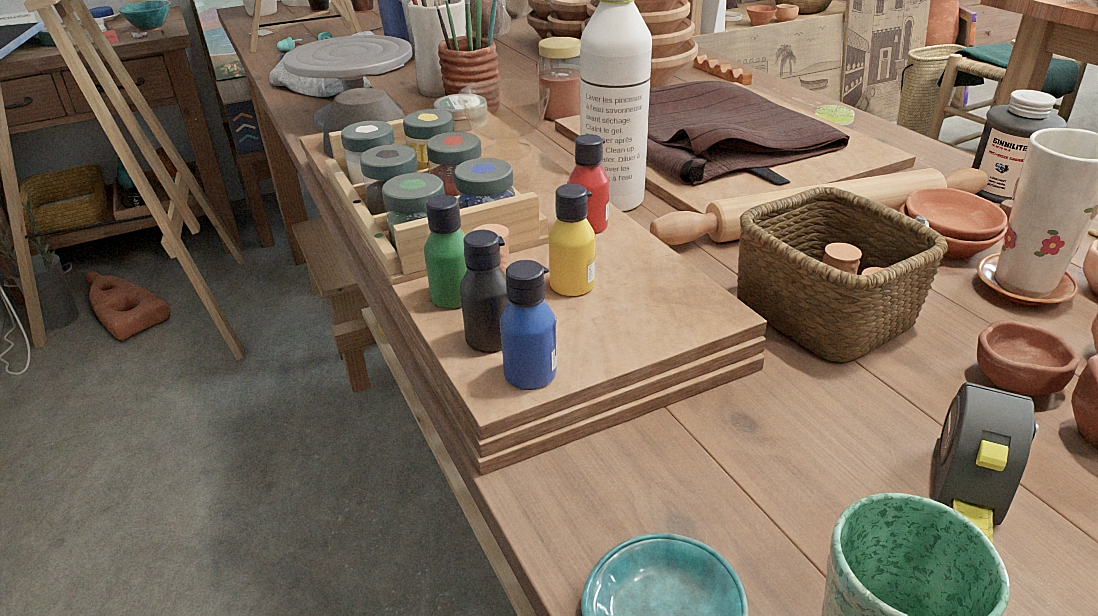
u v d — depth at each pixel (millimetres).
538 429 557
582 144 713
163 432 1687
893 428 581
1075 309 710
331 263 1864
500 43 1561
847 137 1007
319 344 1956
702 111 1112
